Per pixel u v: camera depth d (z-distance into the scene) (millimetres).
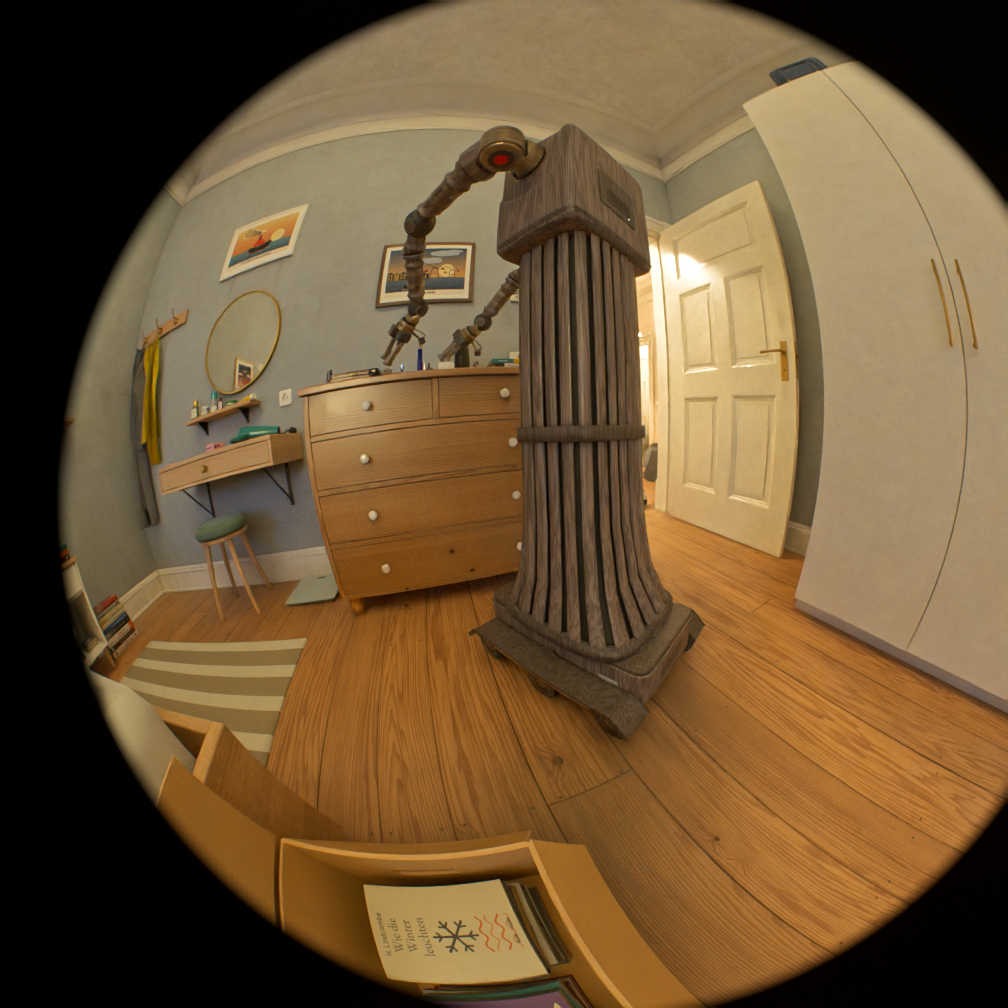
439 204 429
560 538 599
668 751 487
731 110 567
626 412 607
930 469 410
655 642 609
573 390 529
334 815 214
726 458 1604
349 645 762
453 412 955
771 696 574
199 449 670
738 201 954
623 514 626
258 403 843
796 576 1152
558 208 369
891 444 520
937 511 397
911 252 235
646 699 550
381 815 266
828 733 397
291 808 113
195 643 397
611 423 555
